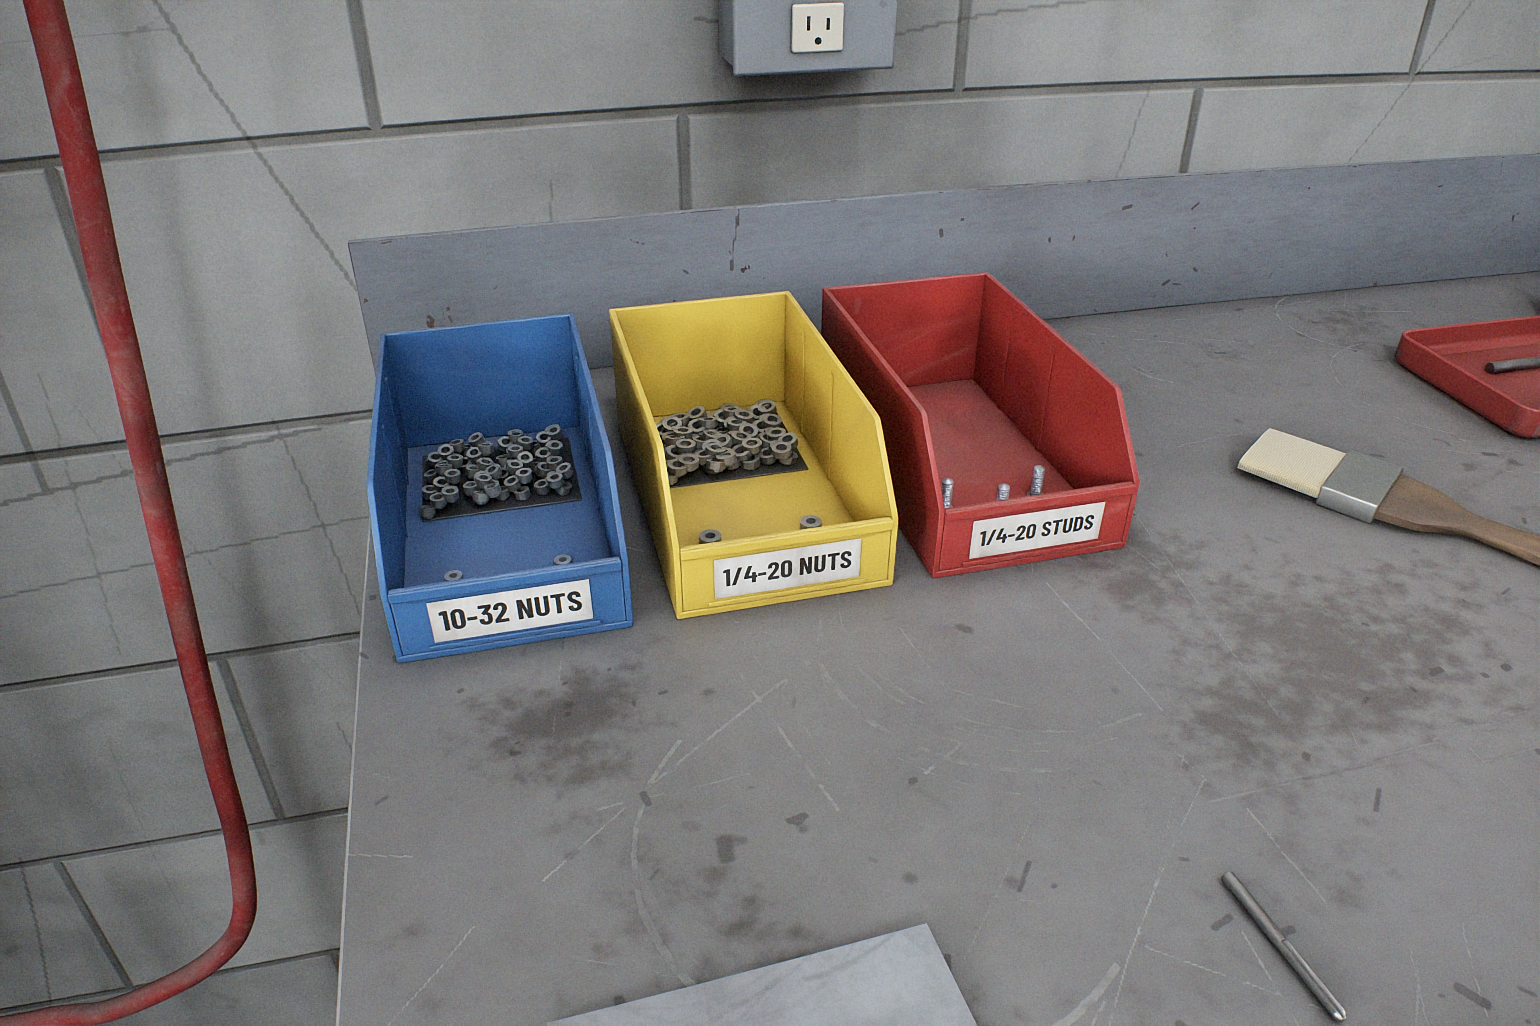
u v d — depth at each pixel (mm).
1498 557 542
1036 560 538
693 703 456
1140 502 584
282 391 779
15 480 762
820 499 579
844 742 437
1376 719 446
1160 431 649
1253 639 489
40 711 871
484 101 707
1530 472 611
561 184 749
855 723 446
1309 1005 339
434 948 358
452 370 605
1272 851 390
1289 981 346
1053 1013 339
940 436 635
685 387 648
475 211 744
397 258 645
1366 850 390
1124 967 352
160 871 997
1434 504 565
